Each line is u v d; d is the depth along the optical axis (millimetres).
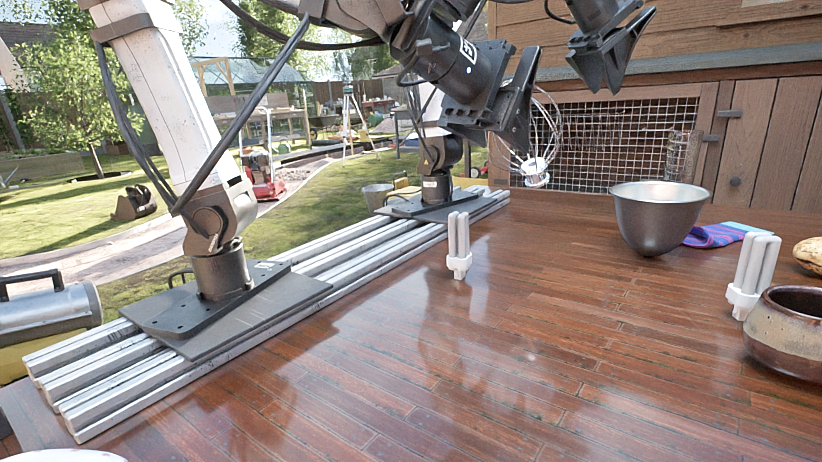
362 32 417
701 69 1248
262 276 575
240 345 479
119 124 399
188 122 446
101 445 364
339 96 19380
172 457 346
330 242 748
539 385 396
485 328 496
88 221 4551
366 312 553
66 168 8696
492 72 463
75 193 6268
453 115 503
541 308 531
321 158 8957
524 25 2040
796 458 303
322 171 6544
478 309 540
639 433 335
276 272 585
